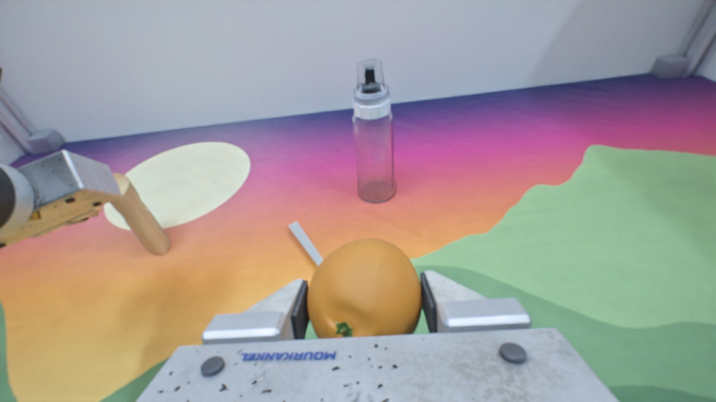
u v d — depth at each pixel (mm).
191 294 398
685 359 292
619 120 582
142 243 444
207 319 371
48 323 389
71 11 576
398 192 499
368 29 619
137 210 402
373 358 87
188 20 594
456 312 104
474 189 486
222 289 399
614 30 643
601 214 426
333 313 121
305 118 709
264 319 110
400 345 90
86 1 568
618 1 609
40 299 416
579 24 632
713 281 343
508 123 612
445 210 460
